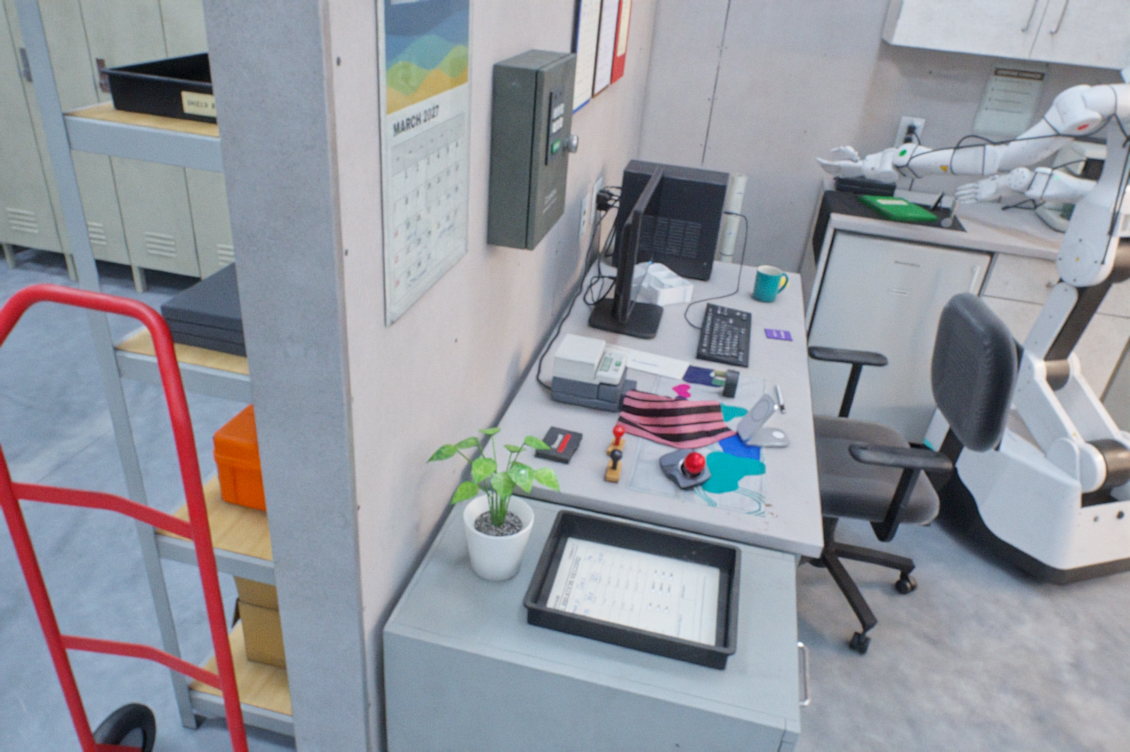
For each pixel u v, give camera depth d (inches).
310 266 36.10
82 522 96.71
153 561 63.74
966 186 115.78
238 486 65.75
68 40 132.02
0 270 157.86
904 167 105.73
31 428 112.64
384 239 40.71
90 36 130.79
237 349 55.31
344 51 33.50
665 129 135.19
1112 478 95.68
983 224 116.03
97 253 151.03
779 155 132.95
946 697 84.34
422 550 57.36
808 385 80.98
